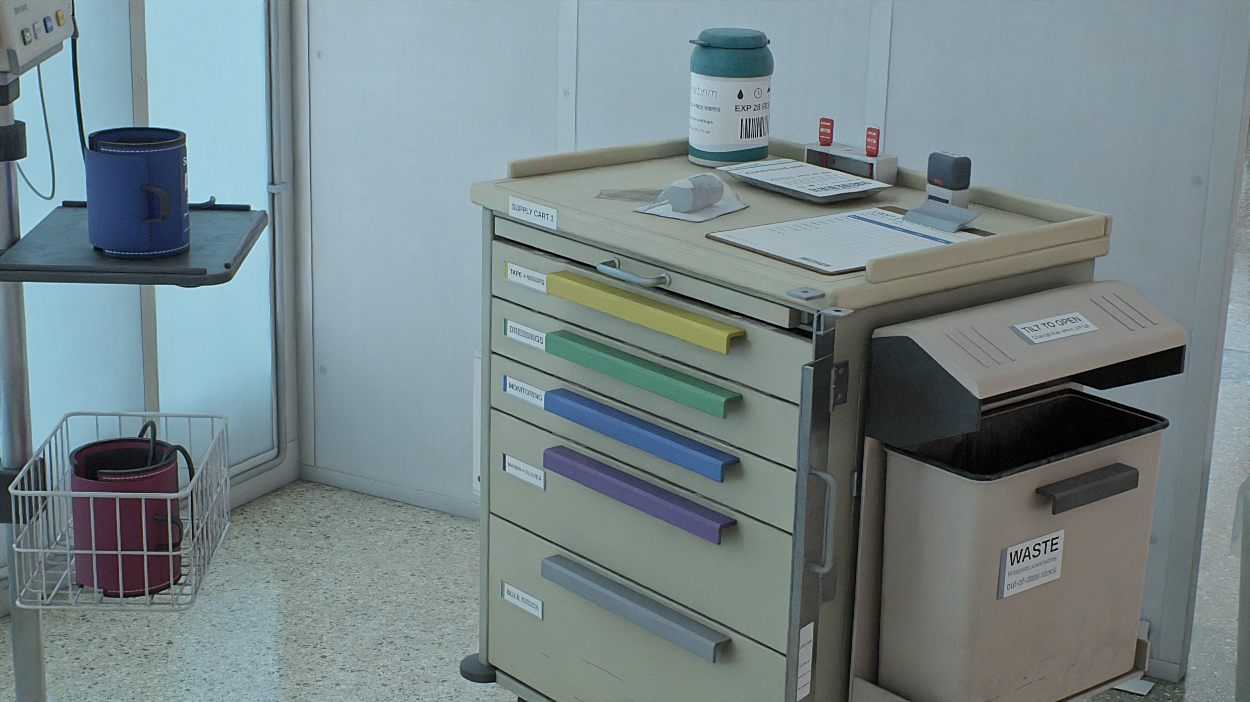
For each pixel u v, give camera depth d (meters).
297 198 4.072
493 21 3.765
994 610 2.375
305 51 3.980
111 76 3.586
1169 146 3.226
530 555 2.872
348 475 4.174
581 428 2.737
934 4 3.356
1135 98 3.234
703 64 2.910
